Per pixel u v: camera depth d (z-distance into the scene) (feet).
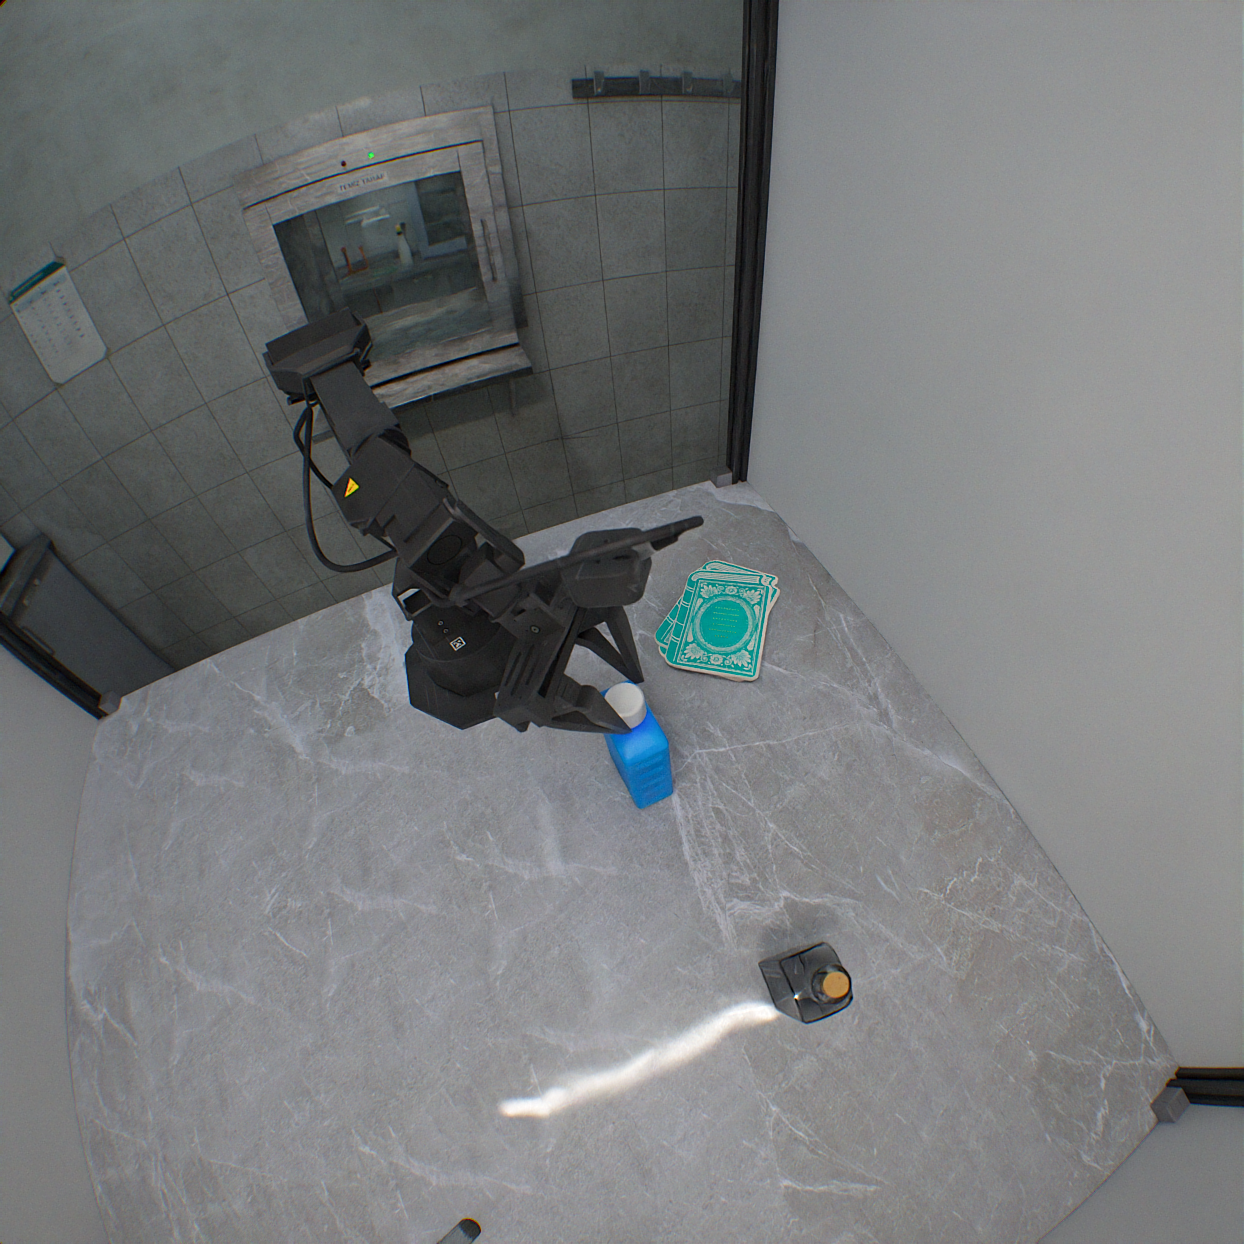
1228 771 0.832
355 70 1.988
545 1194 0.914
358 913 1.420
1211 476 0.736
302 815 1.625
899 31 0.804
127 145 1.436
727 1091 1.133
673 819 1.683
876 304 1.457
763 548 2.509
